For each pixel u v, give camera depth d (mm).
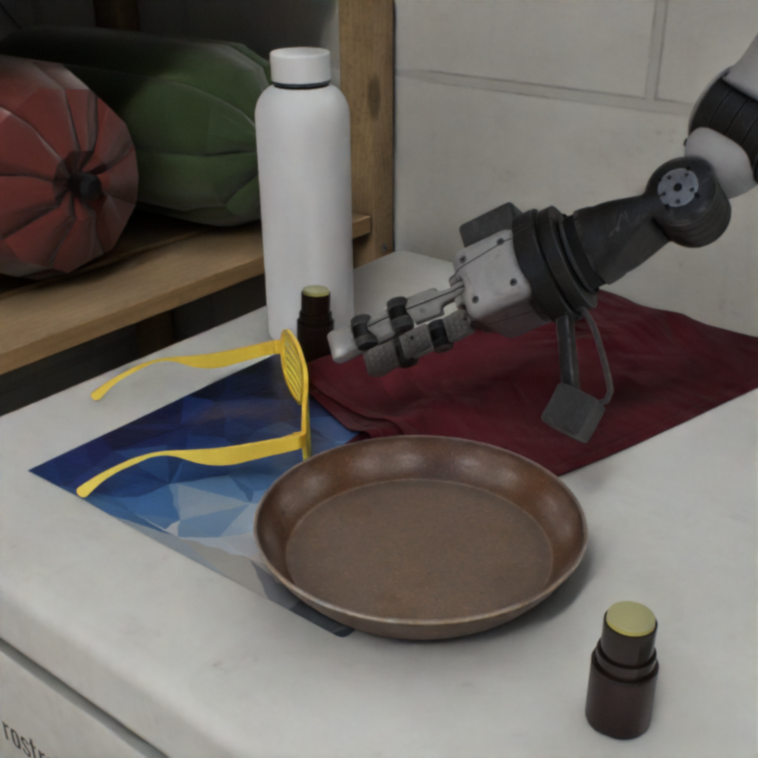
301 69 724
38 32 1093
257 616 520
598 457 655
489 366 768
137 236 1036
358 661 490
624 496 617
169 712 480
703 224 547
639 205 549
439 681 477
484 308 579
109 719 547
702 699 465
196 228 1058
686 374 761
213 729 462
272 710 462
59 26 1100
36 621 538
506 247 576
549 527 570
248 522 594
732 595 532
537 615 519
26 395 1348
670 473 640
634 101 907
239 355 742
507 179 1021
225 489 626
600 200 965
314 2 1089
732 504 608
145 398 738
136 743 532
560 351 576
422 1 1005
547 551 555
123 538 582
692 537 578
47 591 541
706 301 935
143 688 490
